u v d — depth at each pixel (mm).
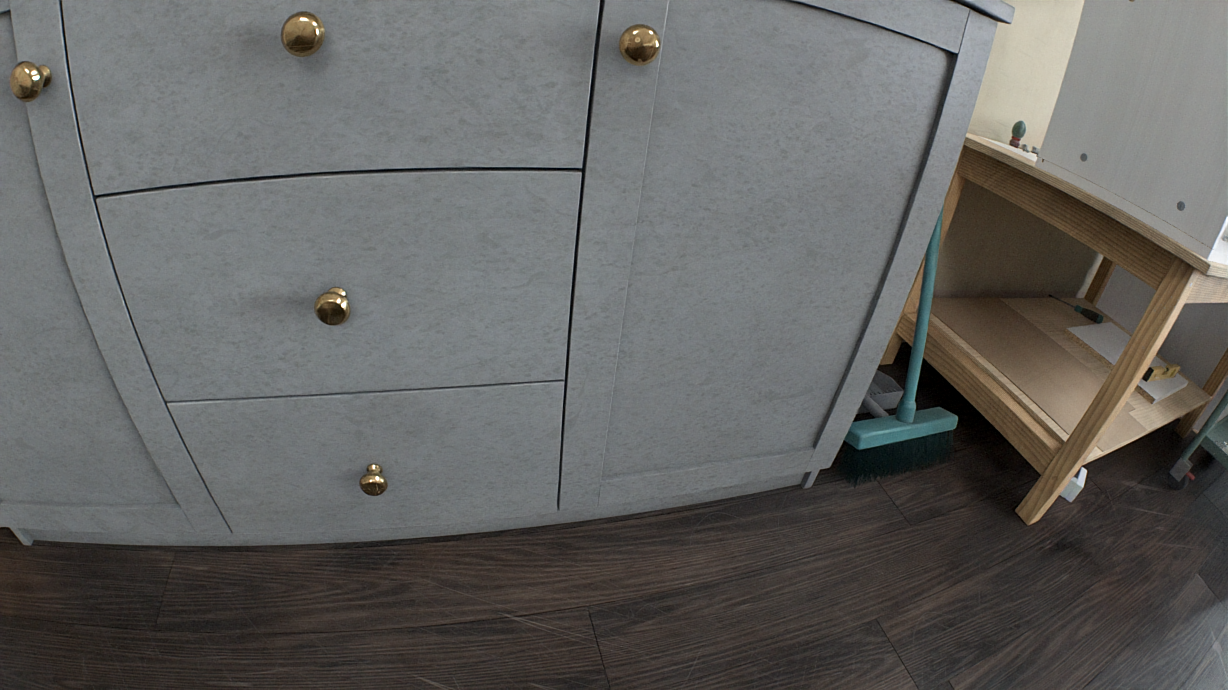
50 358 386
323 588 624
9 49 232
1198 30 456
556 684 579
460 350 534
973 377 1012
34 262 333
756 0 419
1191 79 490
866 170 554
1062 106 727
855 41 463
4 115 256
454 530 736
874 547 810
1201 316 1201
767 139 503
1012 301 1367
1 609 410
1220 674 537
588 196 480
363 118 383
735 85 462
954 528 854
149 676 443
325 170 395
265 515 583
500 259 491
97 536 554
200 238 386
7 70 239
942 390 1230
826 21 445
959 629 678
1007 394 962
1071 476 800
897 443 911
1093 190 698
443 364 537
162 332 417
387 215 435
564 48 398
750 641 657
